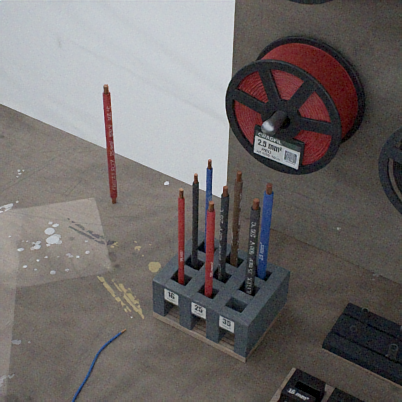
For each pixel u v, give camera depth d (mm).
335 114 1003
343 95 1030
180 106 1830
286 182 1236
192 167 1925
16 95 2123
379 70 1041
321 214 1236
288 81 1021
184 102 1817
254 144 1095
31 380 1106
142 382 1106
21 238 1291
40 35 1941
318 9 1037
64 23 1876
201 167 1909
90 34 1852
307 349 1147
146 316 1185
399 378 1092
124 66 1852
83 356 1135
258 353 1141
